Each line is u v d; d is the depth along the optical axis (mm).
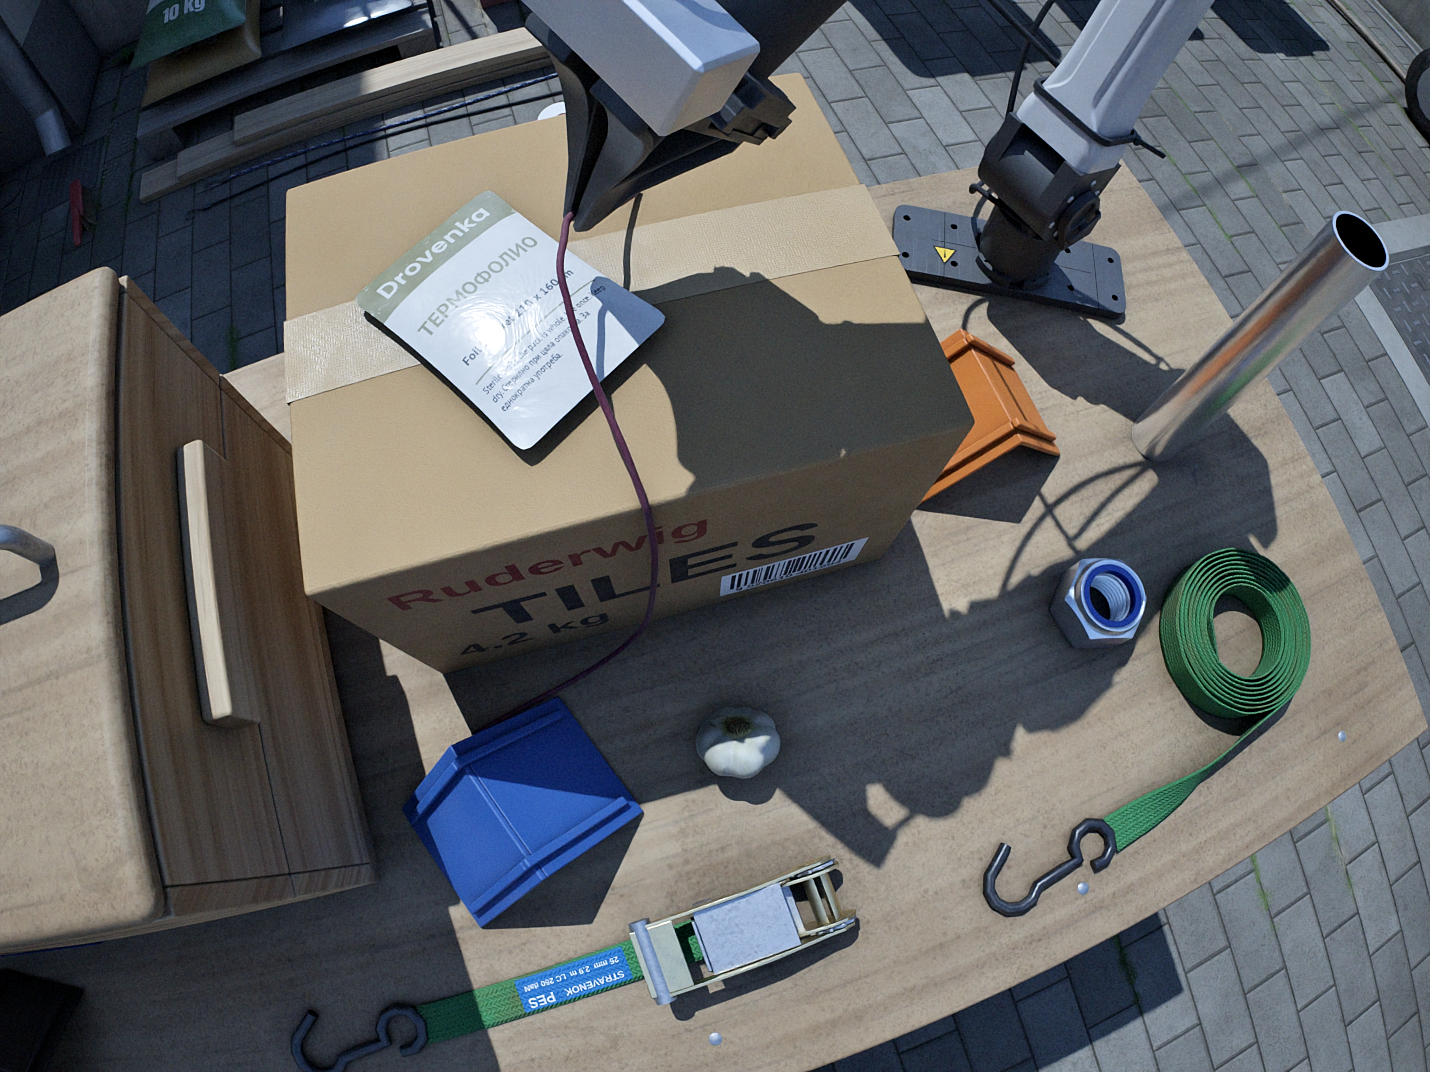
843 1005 431
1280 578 495
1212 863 453
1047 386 575
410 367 350
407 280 353
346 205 385
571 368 337
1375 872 1108
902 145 1653
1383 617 510
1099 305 590
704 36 165
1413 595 1292
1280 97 1801
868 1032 425
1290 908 1099
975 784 477
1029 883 454
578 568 374
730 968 411
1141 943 1096
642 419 340
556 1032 425
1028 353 585
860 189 386
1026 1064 1037
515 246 357
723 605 517
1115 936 1102
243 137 1608
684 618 514
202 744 299
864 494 389
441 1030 420
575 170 290
